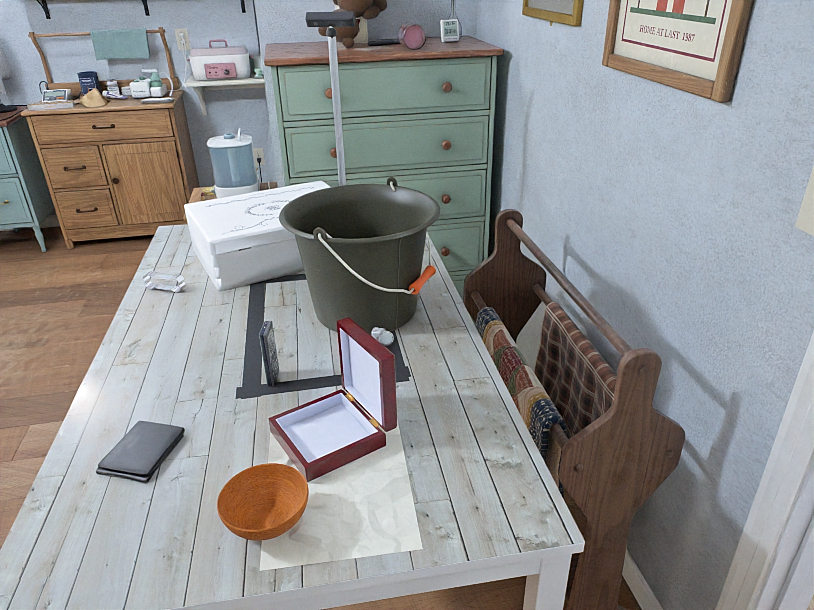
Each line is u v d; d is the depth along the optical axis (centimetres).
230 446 98.9
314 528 84.3
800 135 94.6
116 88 359.2
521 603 161.3
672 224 129.9
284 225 118.0
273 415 105.5
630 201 145.4
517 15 202.4
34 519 86.6
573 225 177.6
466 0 240.5
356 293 120.3
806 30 91.4
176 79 369.7
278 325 131.5
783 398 103.9
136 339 127.6
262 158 404.2
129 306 139.9
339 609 160.7
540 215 201.4
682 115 122.6
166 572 78.7
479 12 240.7
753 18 101.4
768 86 99.8
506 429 101.3
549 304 172.0
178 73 371.5
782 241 100.4
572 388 160.1
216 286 145.9
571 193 176.6
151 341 126.8
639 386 112.1
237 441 99.9
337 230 138.7
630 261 148.4
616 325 158.7
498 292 182.4
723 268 115.4
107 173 351.0
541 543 81.5
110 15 350.7
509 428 101.5
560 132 179.5
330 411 104.7
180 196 364.0
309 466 90.4
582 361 152.2
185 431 102.3
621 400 112.9
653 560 152.9
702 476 129.0
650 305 141.7
